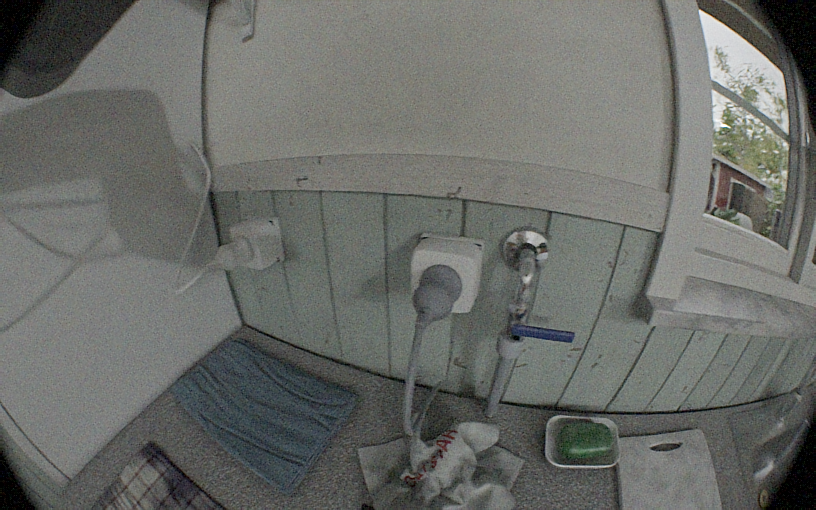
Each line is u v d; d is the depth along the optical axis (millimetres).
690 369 249
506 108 247
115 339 265
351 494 256
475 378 398
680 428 237
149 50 217
